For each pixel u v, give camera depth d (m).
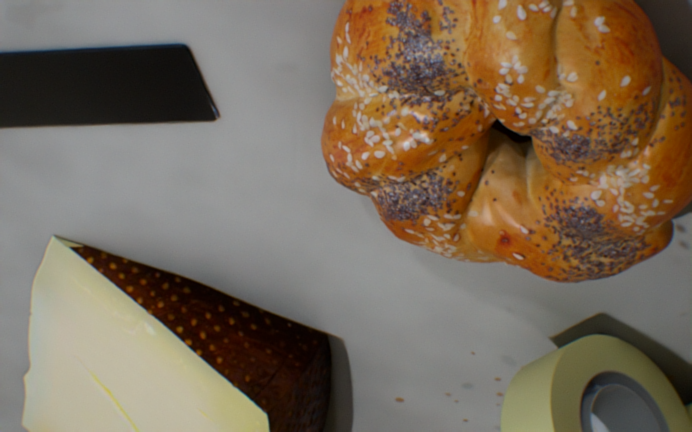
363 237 0.404
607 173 0.326
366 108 0.331
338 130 0.339
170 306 0.429
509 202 0.343
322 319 0.437
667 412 0.409
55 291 0.451
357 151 0.337
